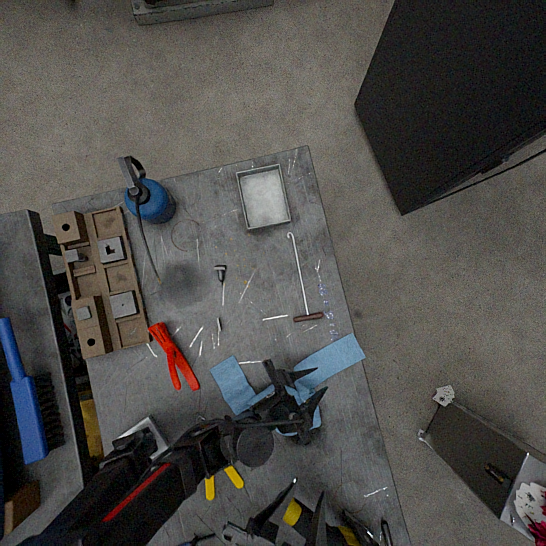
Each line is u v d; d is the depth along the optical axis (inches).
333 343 31.19
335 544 25.75
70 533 15.74
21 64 66.93
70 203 31.91
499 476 43.69
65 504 30.69
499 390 64.05
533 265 65.11
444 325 64.61
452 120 39.97
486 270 65.08
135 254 31.69
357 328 64.59
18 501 28.89
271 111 66.55
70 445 30.90
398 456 63.51
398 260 65.18
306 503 30.65
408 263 65.15
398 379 64.15
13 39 67.11
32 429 28.58
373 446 30.86
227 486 30.72
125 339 31.01
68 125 66.44
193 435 23.56
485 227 65.45
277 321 31.38
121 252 30.59
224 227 31.80
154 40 67.19
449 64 37.16
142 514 17.69
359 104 61.42
